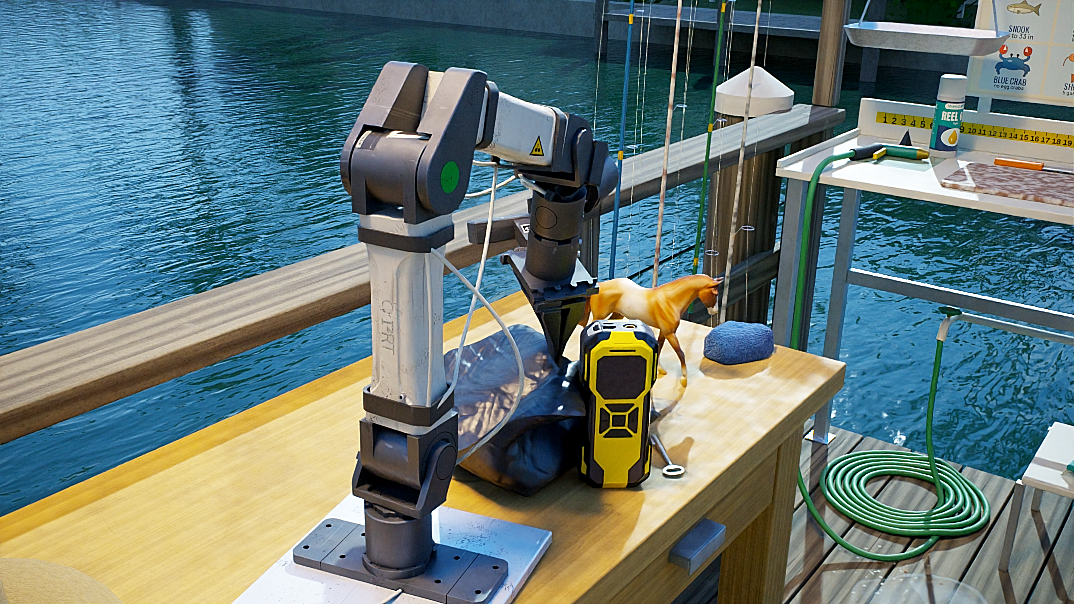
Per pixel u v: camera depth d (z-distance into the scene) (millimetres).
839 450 3029
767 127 2578
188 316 1308
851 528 2644
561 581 982
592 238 1963
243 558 1006
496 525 1045
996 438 4324
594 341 1078
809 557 2516
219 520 1068
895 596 2377
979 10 2583
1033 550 2563
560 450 1125
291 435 1244
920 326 5507
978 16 2589
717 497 1189
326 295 1394
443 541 1016
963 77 2537
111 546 1021
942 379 4873
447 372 1255
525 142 979
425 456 916
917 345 5259
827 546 2562
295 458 1192
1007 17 2549
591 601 985
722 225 2954
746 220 2920
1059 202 2180
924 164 2527
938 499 2730
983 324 2751
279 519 1072
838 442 3075
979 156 2629
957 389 4771
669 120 1927
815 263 3003
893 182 2347
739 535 1538
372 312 892
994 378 4895
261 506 1095
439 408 911
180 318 1301
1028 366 5036
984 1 2570
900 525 2618
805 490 2558
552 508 1102
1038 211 2144
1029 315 2636
